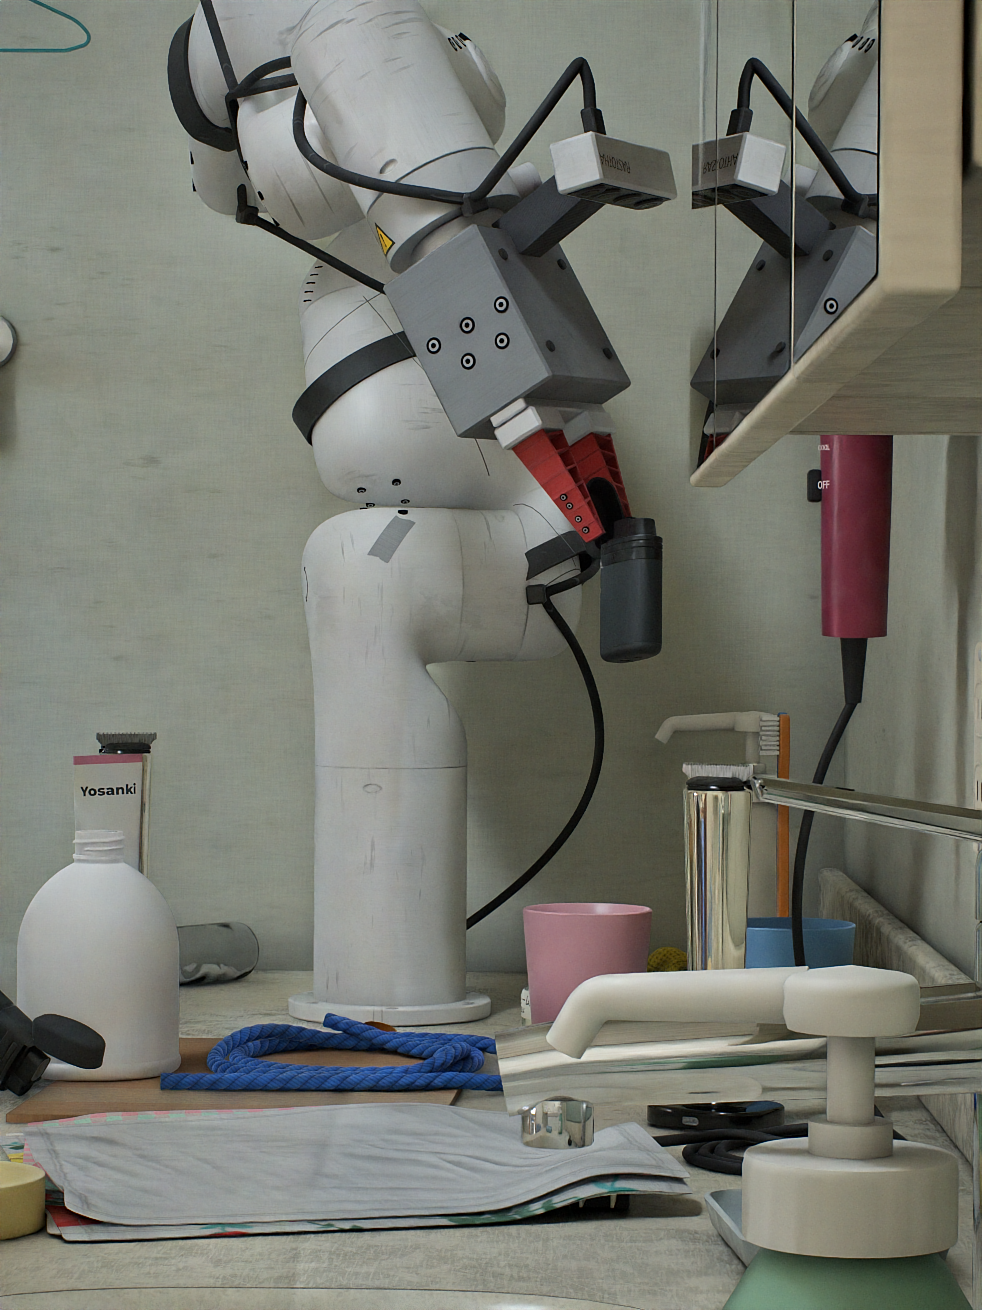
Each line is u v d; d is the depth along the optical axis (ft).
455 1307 3.813
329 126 5.367
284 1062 5.732
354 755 6.438
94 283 7.430
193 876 7.441
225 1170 4.595
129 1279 3.896
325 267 6.754
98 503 7.436
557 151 5.118
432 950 6.454
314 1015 6.436
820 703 7.412
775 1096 3.019
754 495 7.409
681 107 7.402
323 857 6.498
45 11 7.425
